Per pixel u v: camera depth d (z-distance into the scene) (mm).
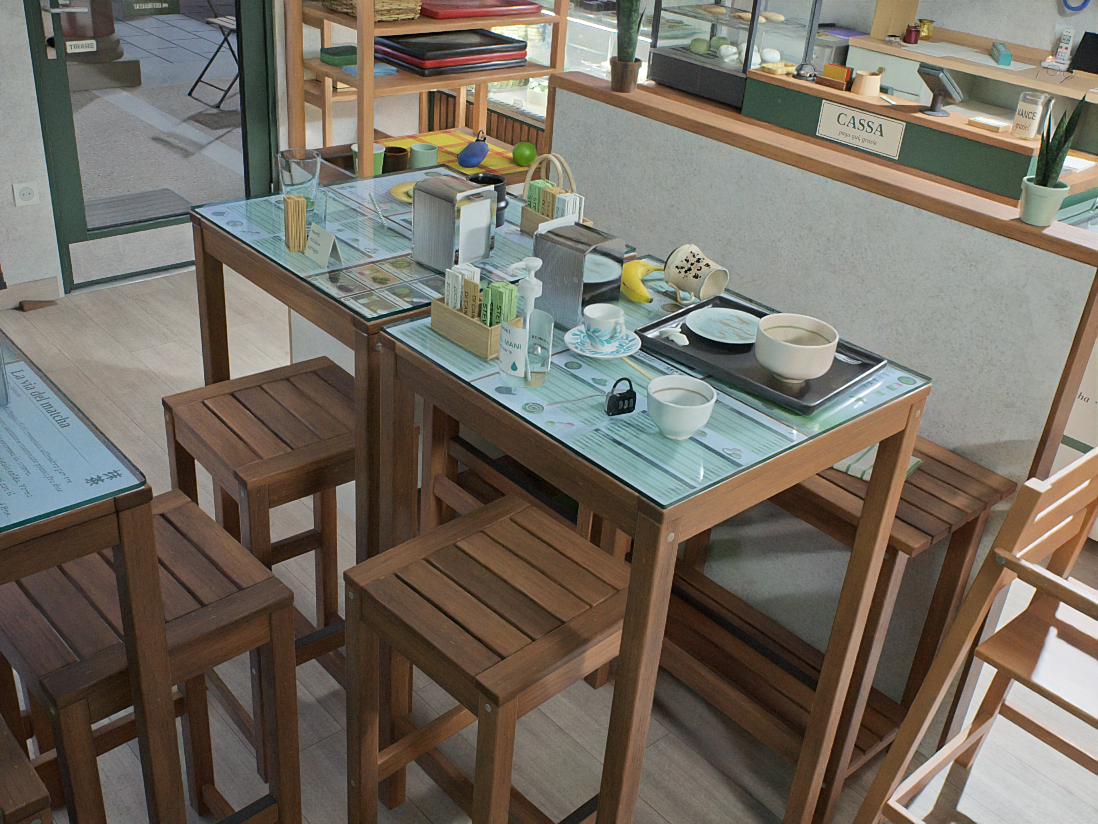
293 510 3134
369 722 1862
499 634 1626
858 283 2289
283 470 1967
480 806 1639
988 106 5376
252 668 2155
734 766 2421
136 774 2276
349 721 1869
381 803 2259
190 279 4485
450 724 2055
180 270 4547
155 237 4435
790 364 1633
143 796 2229
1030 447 2102
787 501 2108
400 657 2063
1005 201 3149
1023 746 2542
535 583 1738
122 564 1368
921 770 2208
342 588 2849
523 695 1568
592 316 1739
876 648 2061
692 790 2352
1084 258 1930
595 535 2464
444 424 2836
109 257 4341
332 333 1887
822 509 2049
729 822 2285
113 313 4156
